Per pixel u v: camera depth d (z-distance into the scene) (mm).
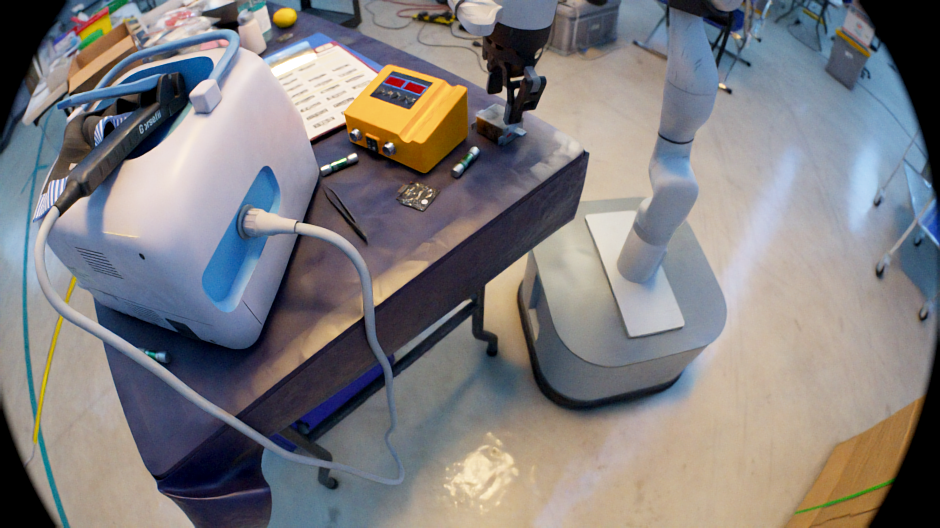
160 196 268
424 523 942
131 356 268
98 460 945
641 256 890
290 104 431
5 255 1498
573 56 2191
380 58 751
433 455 1046
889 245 1420
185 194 280
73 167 293
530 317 1174
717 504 909
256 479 441
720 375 1133
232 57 319
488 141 592
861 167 1785
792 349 1158
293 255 485
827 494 745
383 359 501
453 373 1177
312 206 529
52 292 200
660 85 2049
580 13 1987
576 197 660
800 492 874
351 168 567
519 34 410
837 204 1571
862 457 711
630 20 2610
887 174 1785
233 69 327
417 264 475
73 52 1293
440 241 493
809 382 1081
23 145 2342
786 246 1413
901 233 1473
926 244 1430
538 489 987
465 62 2129
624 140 1745
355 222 496
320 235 373
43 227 194
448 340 1234
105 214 264
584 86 1996
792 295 1281
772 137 1845
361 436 1074
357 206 526
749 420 1040
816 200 1577
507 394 1139
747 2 1370
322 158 582
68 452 935
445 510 962
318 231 372
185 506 353
